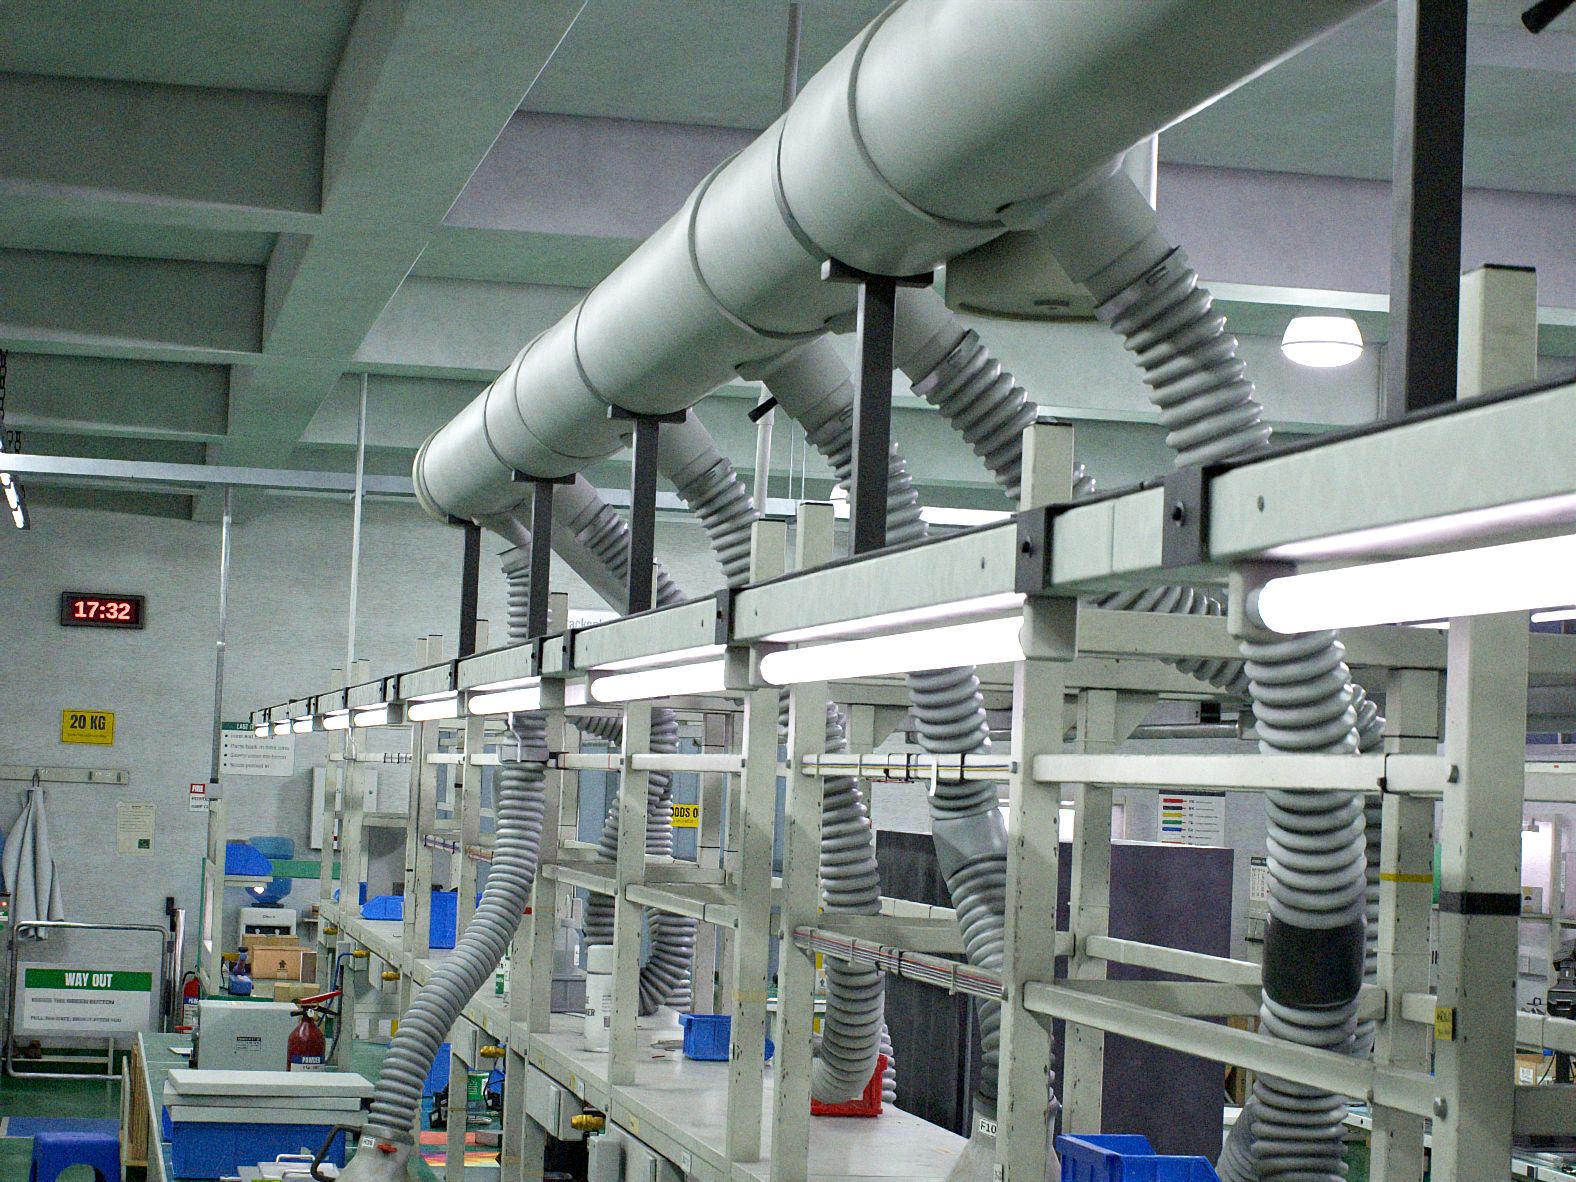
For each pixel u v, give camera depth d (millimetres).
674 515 17708
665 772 6727
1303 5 2030
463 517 6495
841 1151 4639
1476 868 2134
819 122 2947
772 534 4506
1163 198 8860
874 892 4758
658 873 6583
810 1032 4180
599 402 4531
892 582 2495
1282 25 2082
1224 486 1765
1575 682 3618
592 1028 6132
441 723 11302
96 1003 16929
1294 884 2863
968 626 2351
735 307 3570
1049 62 2356
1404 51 1853
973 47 2478
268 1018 10455
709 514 4774
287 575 19580
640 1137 5189
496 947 6223
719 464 4763
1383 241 8976
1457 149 1838
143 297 11292
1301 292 8996
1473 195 9033
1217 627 3207
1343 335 9467
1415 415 1558
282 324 10565
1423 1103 2204
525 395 5014
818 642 4205
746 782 4486
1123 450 15074
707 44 7662
